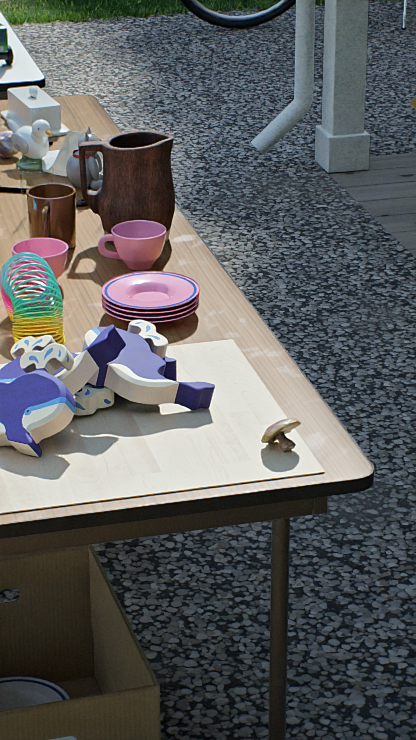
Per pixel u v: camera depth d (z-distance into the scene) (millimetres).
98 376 2378
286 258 4998
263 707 3036
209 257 2934
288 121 5695
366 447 3928
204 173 5697
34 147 3336
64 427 2274
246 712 3023
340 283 4824
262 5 7821
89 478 2220
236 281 4836
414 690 3081
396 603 3339
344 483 2222
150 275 2749
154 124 6197
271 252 5042
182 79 6737
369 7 7823
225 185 5587
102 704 2610
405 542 3546
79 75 6794
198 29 7461
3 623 3019
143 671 2693
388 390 4199
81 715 2607
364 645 3209
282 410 2403
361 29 5541
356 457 2276
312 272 4894
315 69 6854
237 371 2514
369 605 3332
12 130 3381
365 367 4319
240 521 2266
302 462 2259
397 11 7752
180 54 7081
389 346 4435
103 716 2619
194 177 5660
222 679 3112
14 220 3102
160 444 2306
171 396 2381
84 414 2371
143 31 7431
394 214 5335
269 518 2275
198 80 6724
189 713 3021
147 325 2480
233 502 2191
